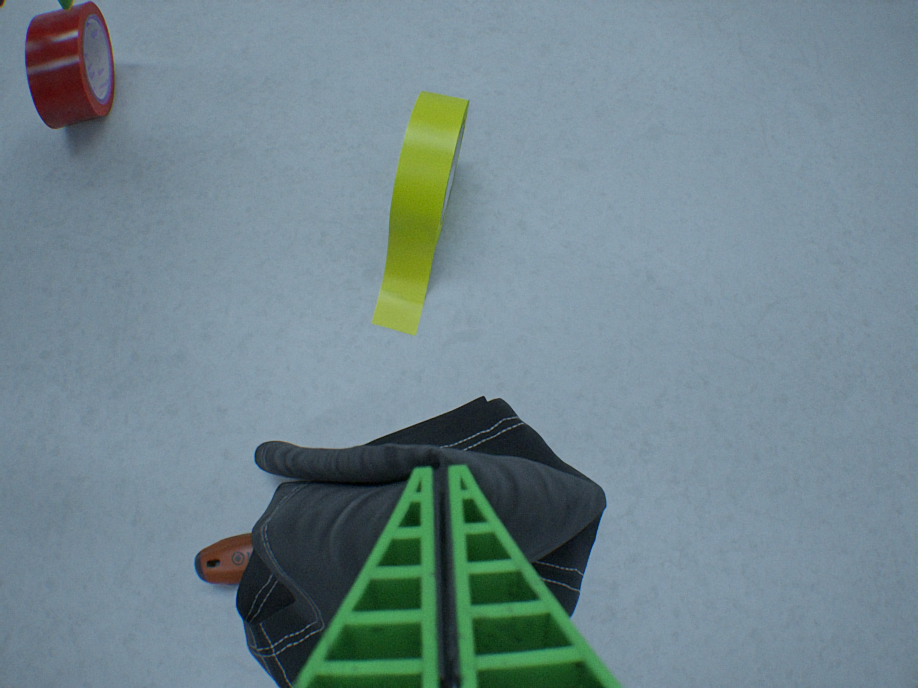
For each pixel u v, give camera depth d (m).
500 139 0.466
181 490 0.359
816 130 0.516
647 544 0.378
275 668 0.315
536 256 0.436
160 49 0.468
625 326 0.425
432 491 0.146
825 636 0.366
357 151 0.449
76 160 0.425
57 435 0.359
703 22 0.546
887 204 0.499
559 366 0.411
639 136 0.483
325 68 0.474
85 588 0.330
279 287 0.408
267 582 0.331
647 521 0.383
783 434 0.412
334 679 0.102
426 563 0.125
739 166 0.486
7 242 0.397
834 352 0.439
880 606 0.376
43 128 0.433
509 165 0.459
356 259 0.421
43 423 0.360
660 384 0.414
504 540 0.130
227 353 0.390
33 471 0.349
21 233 0.401
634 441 0.399
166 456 0.364
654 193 0.465
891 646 0.366
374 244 0.426
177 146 0.437
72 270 0.396
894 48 0.590
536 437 0.382
